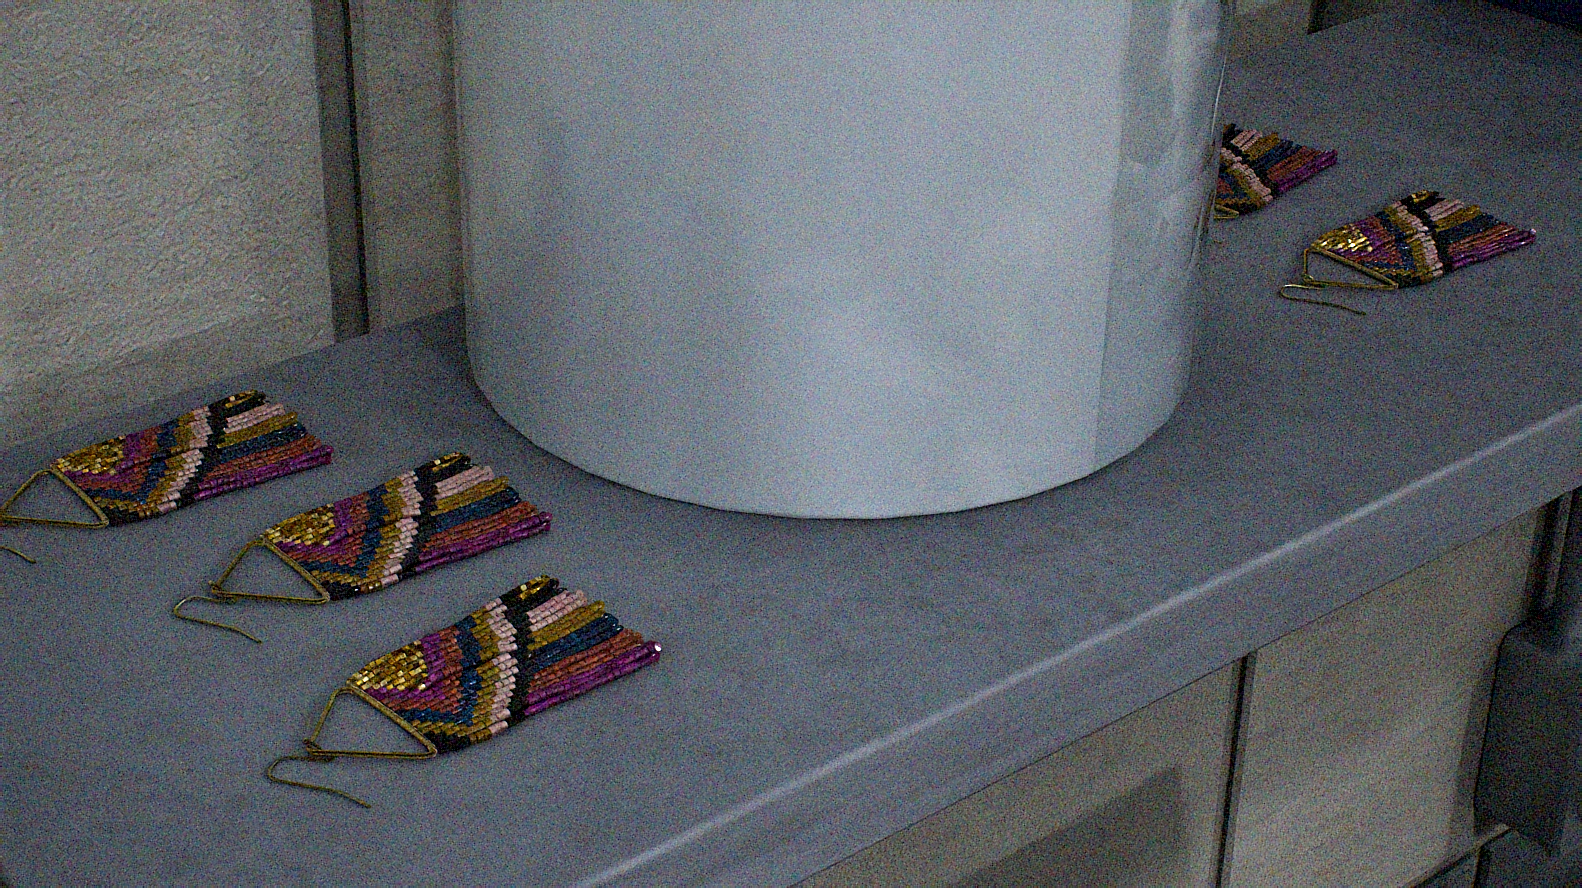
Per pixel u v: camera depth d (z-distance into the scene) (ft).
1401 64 2.749
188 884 1.536
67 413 2.268
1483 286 2.280
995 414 1.894
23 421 2.243
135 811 1.595
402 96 2.367
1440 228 2.368
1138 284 1.928
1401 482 1.977
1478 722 4.131
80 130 2.175
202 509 1.910
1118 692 1.823
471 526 1.885
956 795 1.746
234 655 1.745
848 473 1.891
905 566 1.859
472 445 2.000
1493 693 4.127
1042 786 3.427
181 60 2.211
